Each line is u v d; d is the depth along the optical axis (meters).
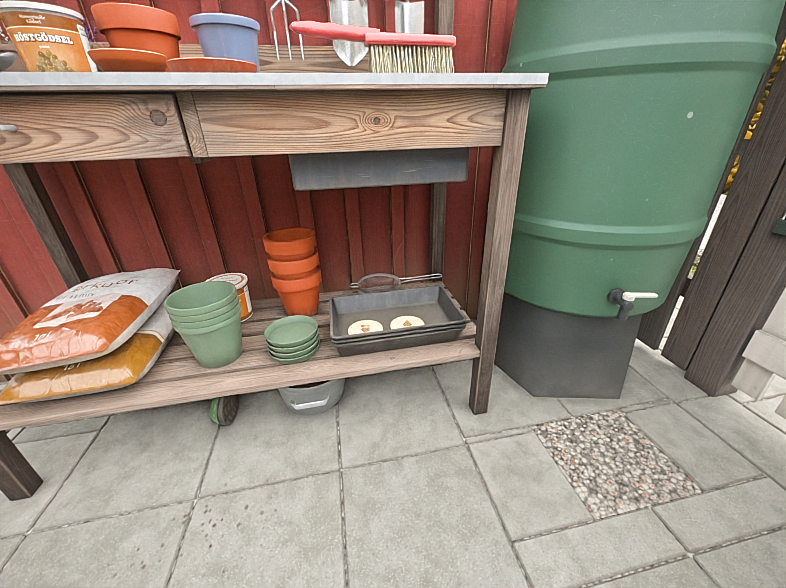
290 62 0.940
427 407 1.060
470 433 0.969
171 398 0.787
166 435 0.985
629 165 0.721
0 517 0.786
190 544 0.726
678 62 0.627
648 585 0.647
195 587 0.659
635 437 0.946
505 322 1.148
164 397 0.788
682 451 0.903
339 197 1.191
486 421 1.006
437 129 0.649
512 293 1.019
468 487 0.826
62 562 0.702
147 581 0.670
